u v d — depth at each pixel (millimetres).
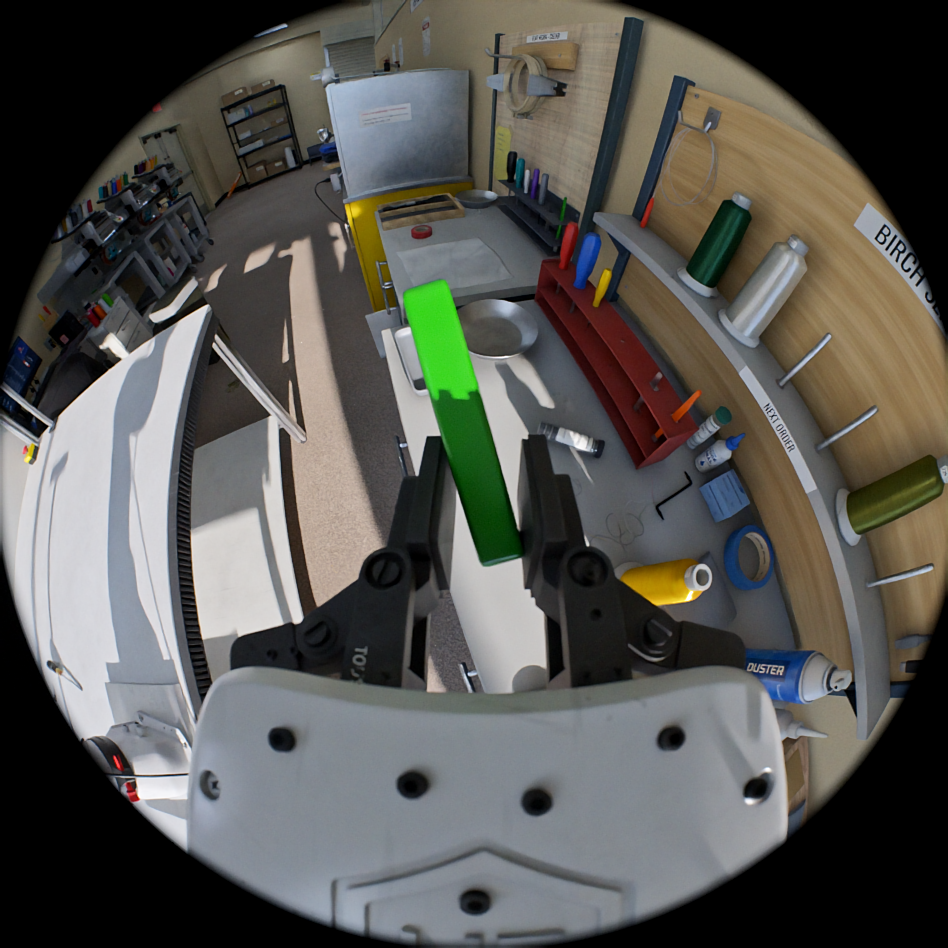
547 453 87
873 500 153
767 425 332
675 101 194
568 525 79
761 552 372
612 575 62
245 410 1519
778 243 183
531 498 77
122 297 1244
